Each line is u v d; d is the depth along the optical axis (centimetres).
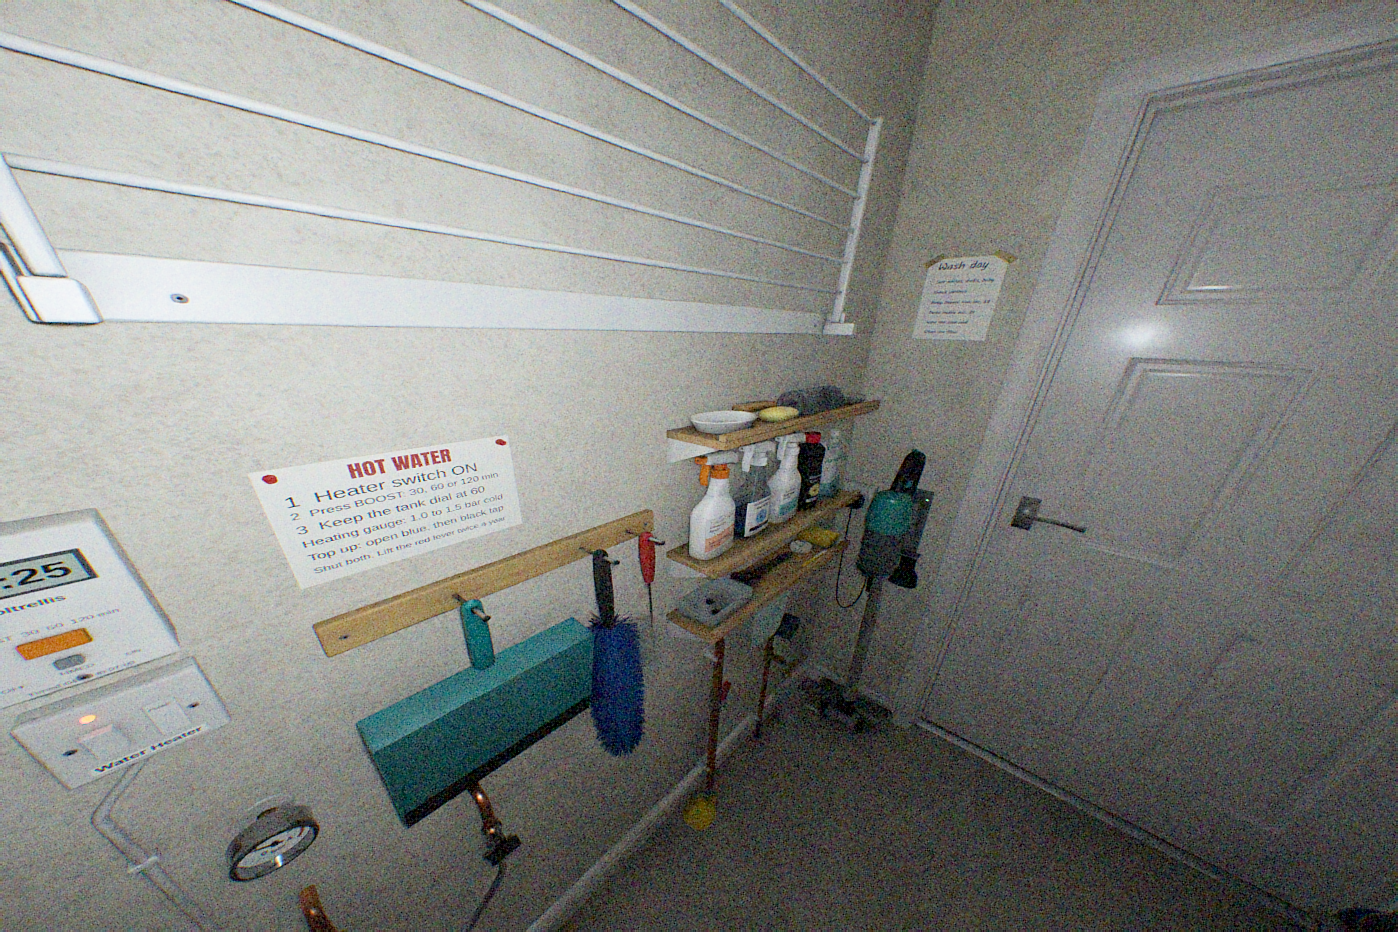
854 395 96.7
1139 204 81.8
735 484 89.7
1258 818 100.6
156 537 33.8
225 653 39.2
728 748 131.5
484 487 51.3
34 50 22.4
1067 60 77.5
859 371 114.3
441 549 50.2
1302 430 78.2
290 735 45.2
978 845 111.8
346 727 49.1
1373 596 79.3
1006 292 93.0
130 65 26.6
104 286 27.8
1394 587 77.5
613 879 103.1
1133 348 88.4
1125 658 106.8
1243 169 73.4
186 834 41.5
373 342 39.5
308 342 36.4
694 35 51.7
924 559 123.1
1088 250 83.3
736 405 79.1
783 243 75.7
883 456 121.2
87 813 36.1
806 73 66.5
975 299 96.7
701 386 72.6
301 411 37.5
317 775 48.5
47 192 26.0
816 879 104.0
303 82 31.6
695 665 102.8
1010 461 102.5
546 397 53.3
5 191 22.9
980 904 100.2
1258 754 96.4
